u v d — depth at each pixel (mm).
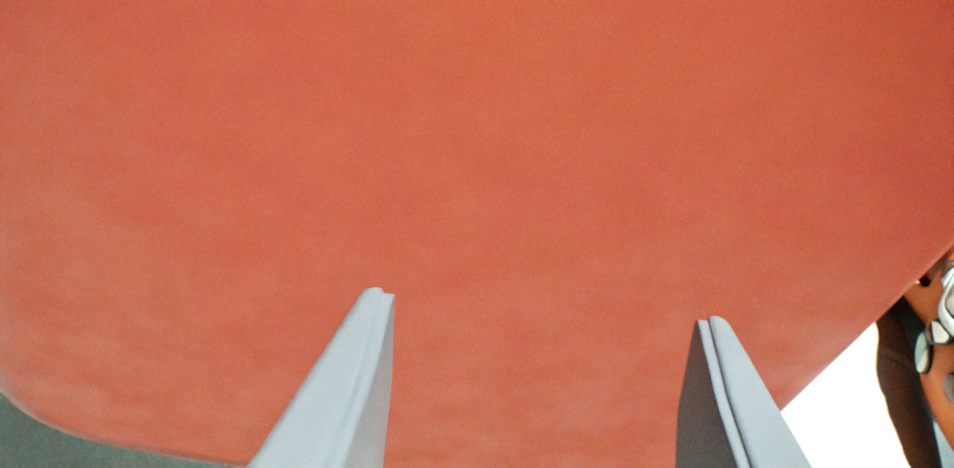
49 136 164
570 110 159
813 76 152
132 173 171
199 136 164
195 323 205
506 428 237
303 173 171
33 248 187
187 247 186
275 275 192
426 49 150
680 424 103
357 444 84
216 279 194
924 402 314
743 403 88
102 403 232
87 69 153
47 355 216
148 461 671
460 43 149
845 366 303
